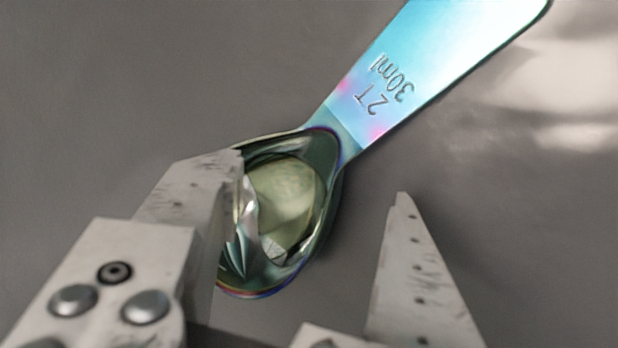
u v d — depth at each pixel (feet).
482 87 0.427
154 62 0.603
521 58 0.407
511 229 0.441
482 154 0.439
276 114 0.534
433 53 0.400
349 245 0.525
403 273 0.319
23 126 0.760
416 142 0.466
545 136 0.411
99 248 0.259
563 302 0.432
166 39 0.586
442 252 0.476
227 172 0.415
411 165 0.473
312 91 0.507
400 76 0.413
